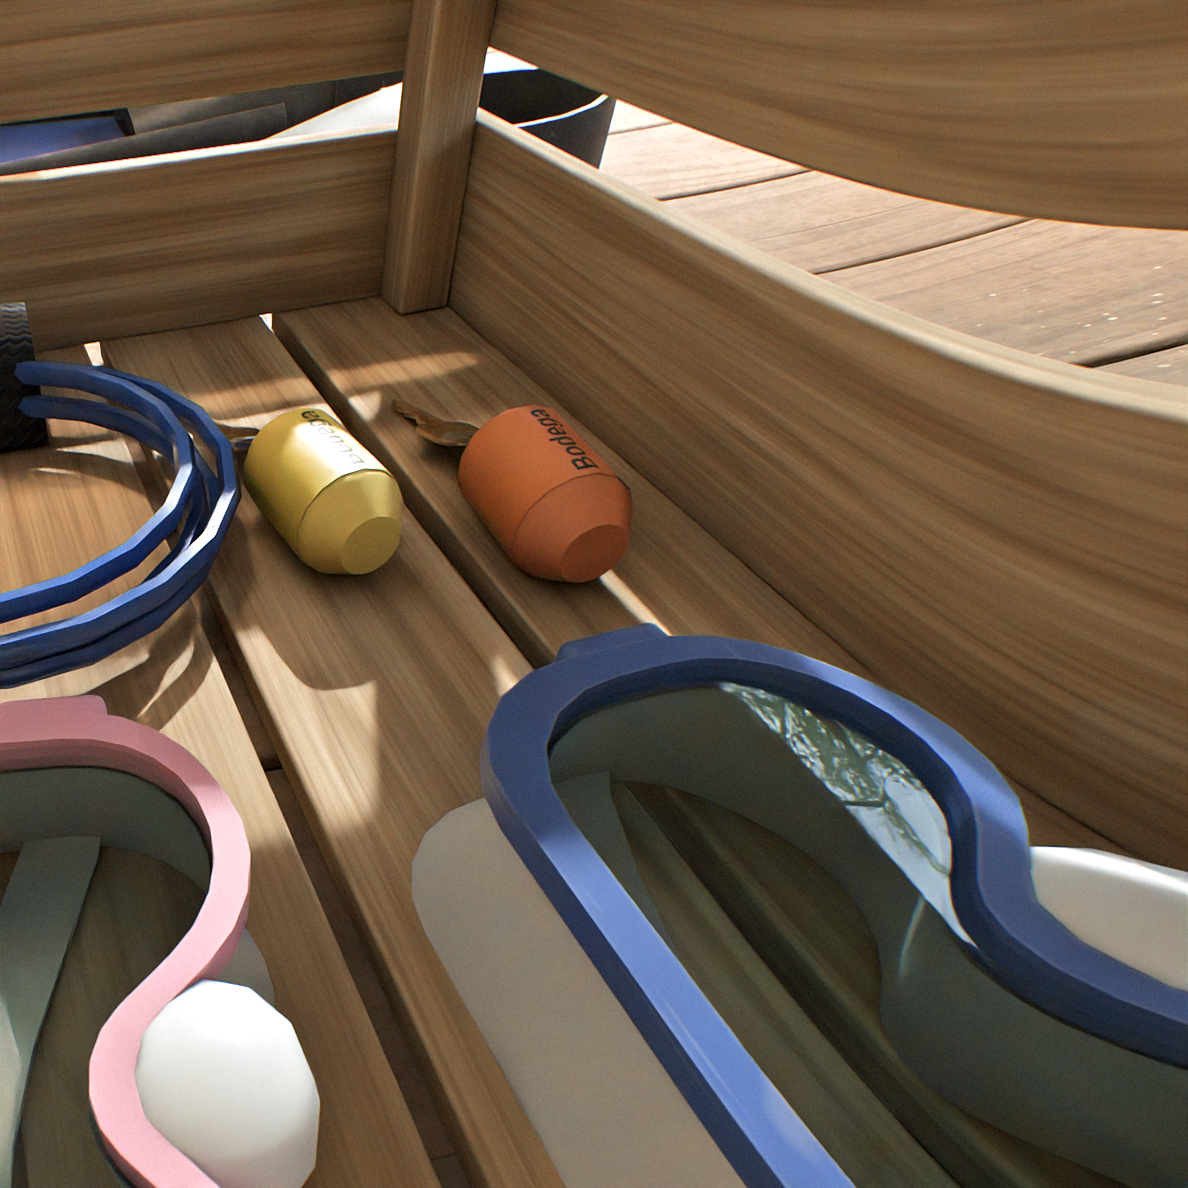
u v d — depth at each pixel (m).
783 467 0.270
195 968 0.150
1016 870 0.156
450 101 0.374
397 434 0.359
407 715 0.256
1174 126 0.197
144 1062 0.139
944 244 0.471
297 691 0.265
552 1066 0.177
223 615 0.294
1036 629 0.218
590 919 0.154
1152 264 0.422
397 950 0.206
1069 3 0.208
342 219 0.419
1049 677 0.218
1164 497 0.199
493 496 0.287
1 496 0.345
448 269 0.421
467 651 0.272
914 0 0.228
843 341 0.246
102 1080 0.139
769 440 0.273
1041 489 0.213
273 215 0.411
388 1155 0.177
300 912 0.214
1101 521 0.206
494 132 0.372
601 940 0.152
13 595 0.252
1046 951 0.147
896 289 0.442
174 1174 0.129
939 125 0.223
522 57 0.348
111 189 0.388
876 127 0.233
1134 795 0.212
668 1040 0.141
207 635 0.303
